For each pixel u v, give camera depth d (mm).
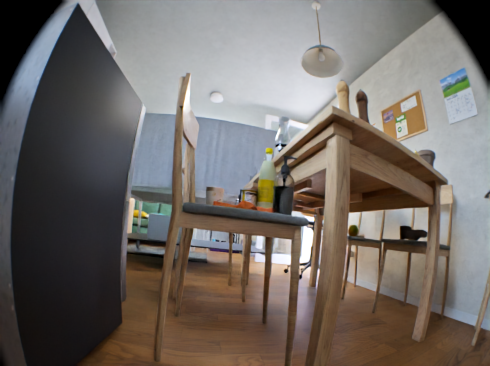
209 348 728
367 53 1661
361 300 1526
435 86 1029
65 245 374
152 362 561
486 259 700
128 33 1579
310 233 3524
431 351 614
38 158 248
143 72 2383
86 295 468
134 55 1986
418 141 1340
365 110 589
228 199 2096
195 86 2871
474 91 654
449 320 897
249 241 1799
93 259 511
